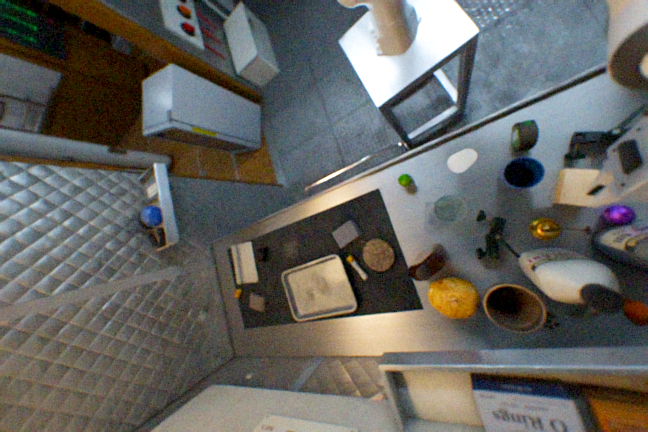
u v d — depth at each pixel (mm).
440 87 1441
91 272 824
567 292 387
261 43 2028
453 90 1283
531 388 351
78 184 881
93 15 1234
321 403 595
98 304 809
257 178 2310
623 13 284
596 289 337
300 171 2020
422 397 457
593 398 315
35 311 692
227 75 1941
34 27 2611
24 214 744
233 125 1982
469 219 622
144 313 906
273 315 995
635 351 316
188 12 1686
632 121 474
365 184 781
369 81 895
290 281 942
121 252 915
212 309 1129
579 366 320
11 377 623
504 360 374
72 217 834
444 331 651
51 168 835
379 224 751
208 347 1053
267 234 1019
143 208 938
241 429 593
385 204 744
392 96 849
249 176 2373
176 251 1087
